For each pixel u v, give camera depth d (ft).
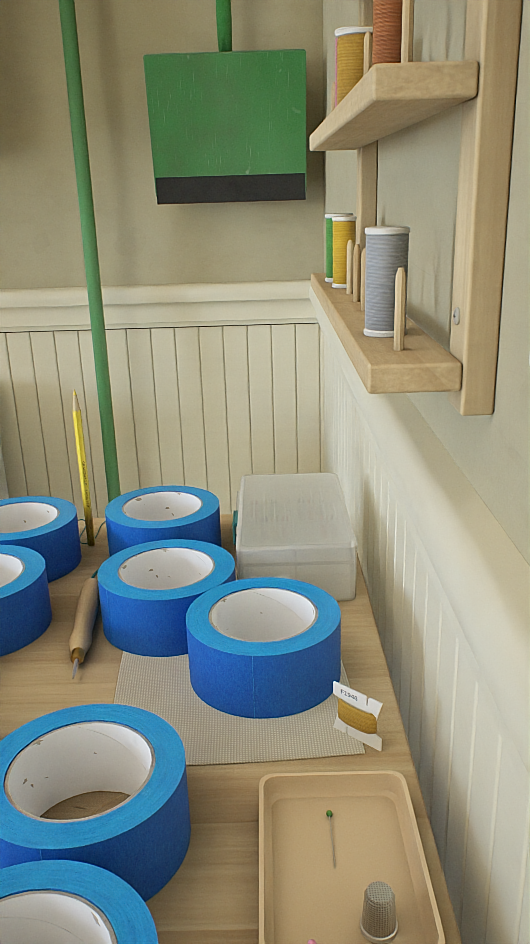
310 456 4.938
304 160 4.124
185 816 1.414
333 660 1.839
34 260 4.539
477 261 1.142
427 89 1.067
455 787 1.561
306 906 1.301
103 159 4.359
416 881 1.335
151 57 3.883
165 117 4.018
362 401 2.144
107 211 4.450
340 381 3.724
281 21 4.136
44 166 4.370
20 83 4.232
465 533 1.187
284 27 4.146
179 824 1.382
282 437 4.896
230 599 1.994
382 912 1.217
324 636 1.793
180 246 4.514
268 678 1.747
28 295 4.522
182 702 1.849
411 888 1.328
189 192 4.200
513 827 1.183
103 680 1.947
